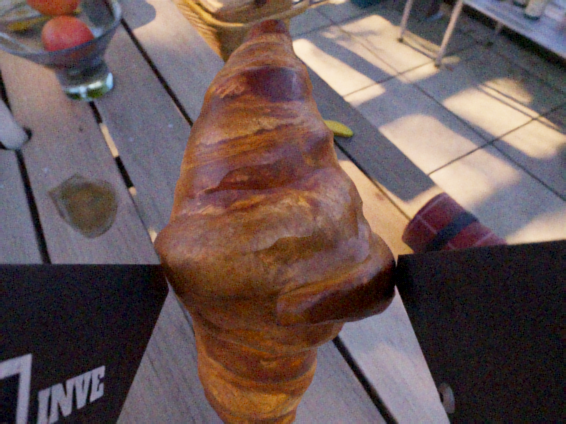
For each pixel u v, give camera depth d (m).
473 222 0.730
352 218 0.110
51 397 0.063
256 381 0.116
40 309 0.061
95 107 0.744
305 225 0.098
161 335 0.435
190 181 0.105
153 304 0.110
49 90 0.701
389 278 0.106
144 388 0.402
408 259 0.104
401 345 0.429
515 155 1.639
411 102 1.848
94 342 0.077
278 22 0.119
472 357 0.068
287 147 0.100
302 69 0.116
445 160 1.621
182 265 0.100
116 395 0.085
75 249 0.502
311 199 0.102
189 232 0.101
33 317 0.060
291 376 0.118
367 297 0.097
